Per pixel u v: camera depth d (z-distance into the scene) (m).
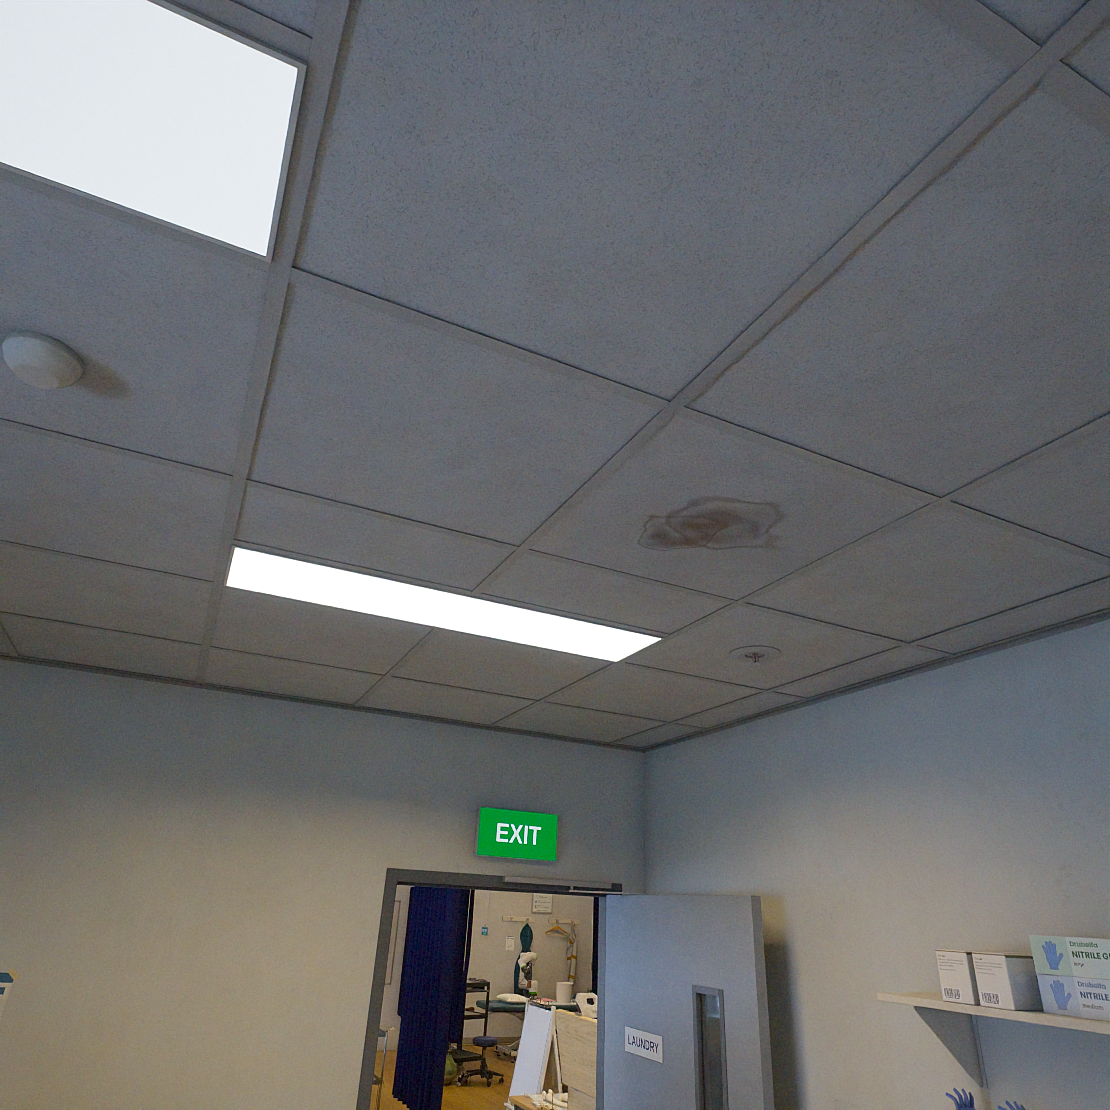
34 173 0.848
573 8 0.676
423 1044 6.310
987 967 1.698
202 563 1.842
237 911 2.672
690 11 0.673
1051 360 1.060
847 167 0.805
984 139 0.769
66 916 2.461
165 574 1.908
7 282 1.013
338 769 2.995
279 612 2.132
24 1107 2.255
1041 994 1.636
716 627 2.087
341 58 0.725
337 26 0.694
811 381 1.124
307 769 2.945
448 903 6.472
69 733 2.649
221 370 1.162
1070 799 1.846
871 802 2.374
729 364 1.098
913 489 1.380
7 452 1.410
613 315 1.019
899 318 1.000
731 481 1.388
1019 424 1.196
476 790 3.207
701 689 2.656
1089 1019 1.532
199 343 1.107
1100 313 0.976
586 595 1.917
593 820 3.390
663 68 0.720
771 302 0.985
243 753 2.867
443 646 2.348
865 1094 2.169
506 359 1.110
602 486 1.424
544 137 0.789
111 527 1.682
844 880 2.402
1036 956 1.659
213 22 0.693
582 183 0.837
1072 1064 1.717
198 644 2.433
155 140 0.804
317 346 1.103
